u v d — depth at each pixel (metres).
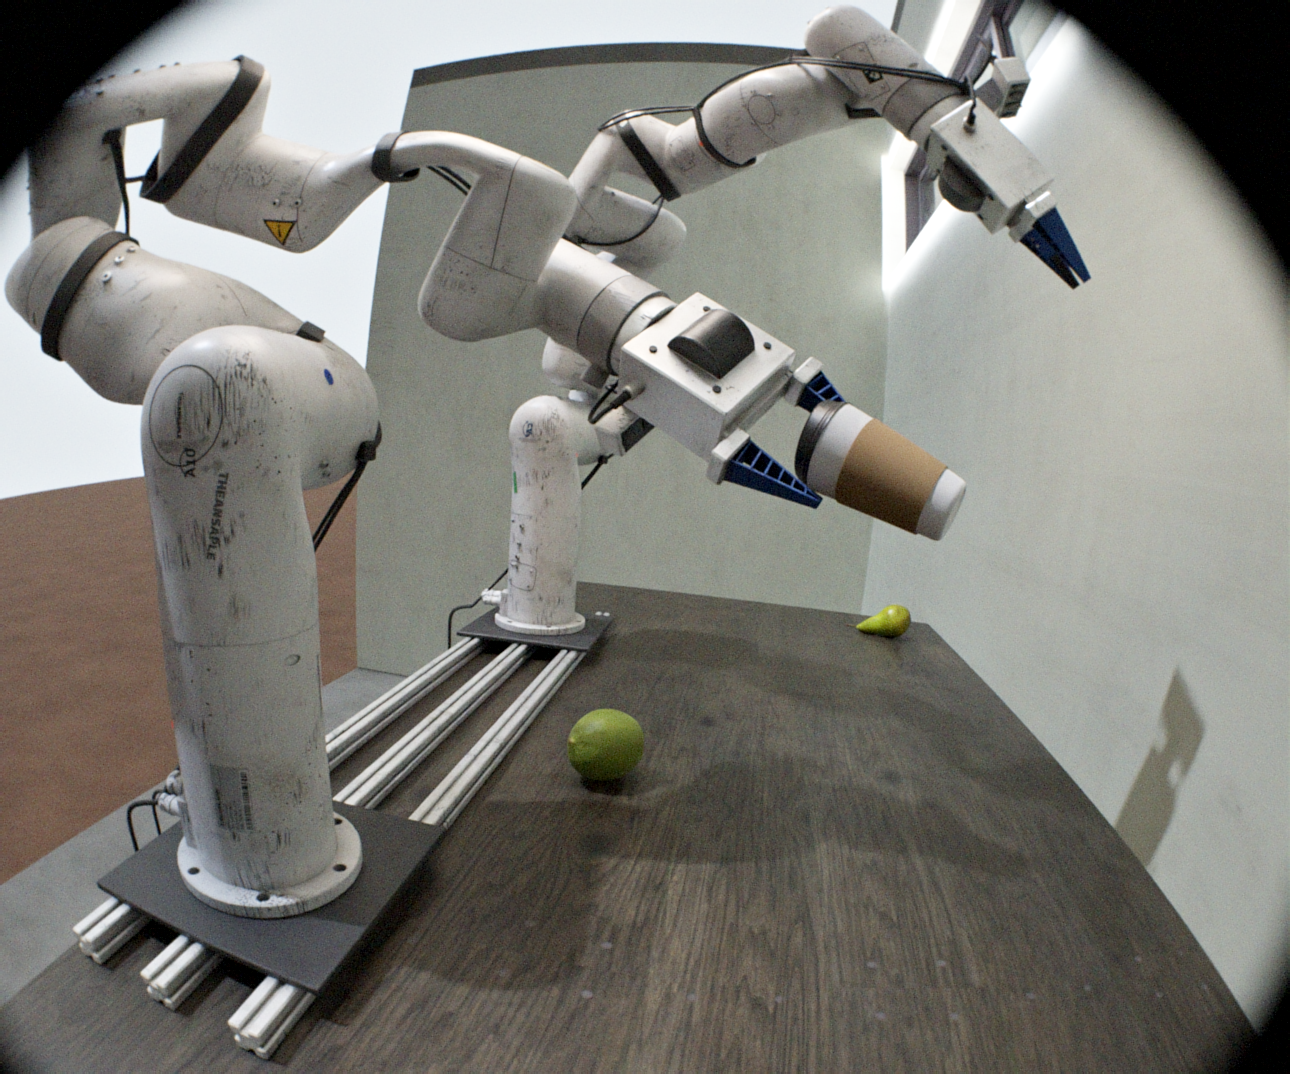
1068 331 0.804
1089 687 0.733
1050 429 0.905
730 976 0.366
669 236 0.759
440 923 0.392
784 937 0.402
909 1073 0.280
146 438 0.271
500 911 0.412
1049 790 0.605
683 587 2.846
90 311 0.260
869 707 0.827
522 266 0.417
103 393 0.290
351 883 0.375
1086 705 0.734
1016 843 0.508
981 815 0.559
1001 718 0.809
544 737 0.681
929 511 0.390
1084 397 0.771
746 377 0.436
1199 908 0.398
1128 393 0.637
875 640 1.155
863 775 0.639
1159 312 0.529
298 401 0.297
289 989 0.287
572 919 0.412
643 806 0.563
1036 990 0.328
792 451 2.626
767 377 0.439
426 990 0.332
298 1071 0.255
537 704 0.726
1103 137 0.548
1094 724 0.704
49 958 1.033
